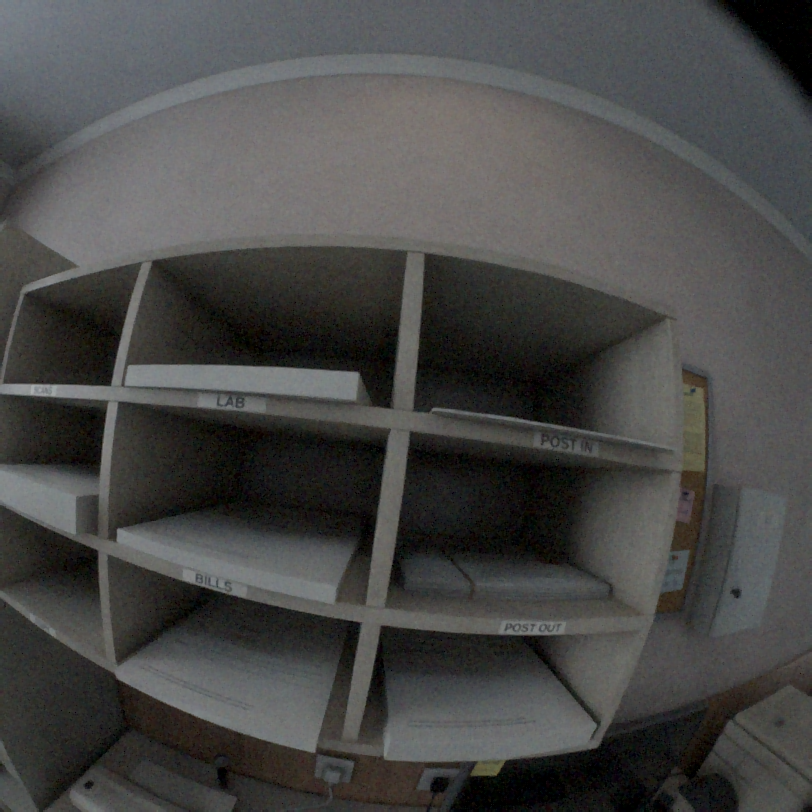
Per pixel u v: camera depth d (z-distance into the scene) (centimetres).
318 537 36.0
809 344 35.4
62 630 27.4
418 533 51.1
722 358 44.5
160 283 28.1
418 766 51.4
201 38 43.4
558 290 22.8
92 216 67.1
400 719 23.2
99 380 47.9
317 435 43.3
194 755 58.1
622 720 45.8
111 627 25.7
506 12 28.9
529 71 45.3
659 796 25.8
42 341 34.5
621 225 48.7
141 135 66.9
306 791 54.3
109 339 48.3
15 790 34.4
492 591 25.2
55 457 40.3
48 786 30.2
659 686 44.7
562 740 19.2
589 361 34.2
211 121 63.0
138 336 26.9
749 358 42.6
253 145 60.5
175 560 24.5
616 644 21.8
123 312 39.1
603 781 28.5
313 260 26.0
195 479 41.6
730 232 41.9
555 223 51.2
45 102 47.0
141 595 30.9
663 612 45.0
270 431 48.3
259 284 31.2
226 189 60.8
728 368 44.2
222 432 47.8
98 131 69.3
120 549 25.4
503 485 51.4
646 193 47.1
